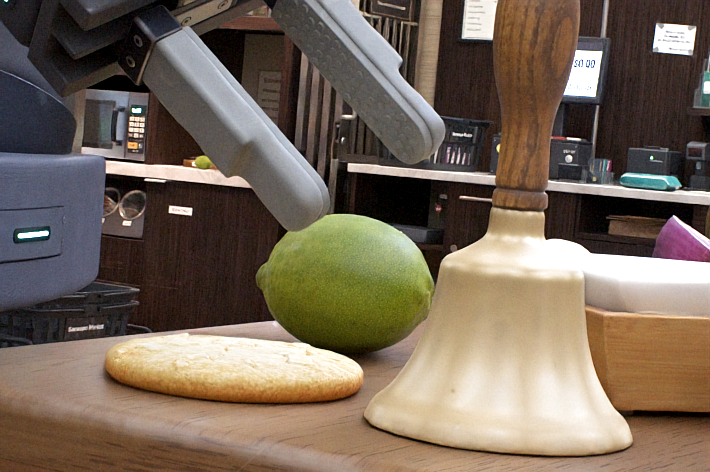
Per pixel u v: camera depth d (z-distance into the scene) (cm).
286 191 49.6
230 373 51.5
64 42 50.4
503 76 49.2
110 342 63.0
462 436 46.7
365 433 48.1
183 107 51.0
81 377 54.1
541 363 47.9
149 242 640.4
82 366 56.5
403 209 622.1
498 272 48.2
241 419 48.7
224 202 621.6
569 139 578.7
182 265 632.2
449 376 48.1
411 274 63.0
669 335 54.1
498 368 47.7
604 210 565.4
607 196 566.4
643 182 536.8
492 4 623.7
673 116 587.4
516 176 49.3
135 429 47.9
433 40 639.2
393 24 623.8
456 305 48.8
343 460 44.4
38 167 83.5
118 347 54.8
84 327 423.1
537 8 48.4
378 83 52.7
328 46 53.7
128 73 52.2
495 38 49.4
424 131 52.3
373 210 602.9
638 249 534.8
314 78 601.4
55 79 51.9
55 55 51.9
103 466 48.4
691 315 54.7
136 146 645.3
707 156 567.5
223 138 50.1
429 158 580.1
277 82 673.5
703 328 54.3
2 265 80.7
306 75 603.3
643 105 593.2
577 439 47.1
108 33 51.1
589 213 554.5
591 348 54.8
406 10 629.0
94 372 55.4
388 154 586.9
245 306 617.1
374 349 64.2
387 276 62.5
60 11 50.1
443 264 49.8
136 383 52.5
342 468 44.2
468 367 48.0
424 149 52.5
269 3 55.4
